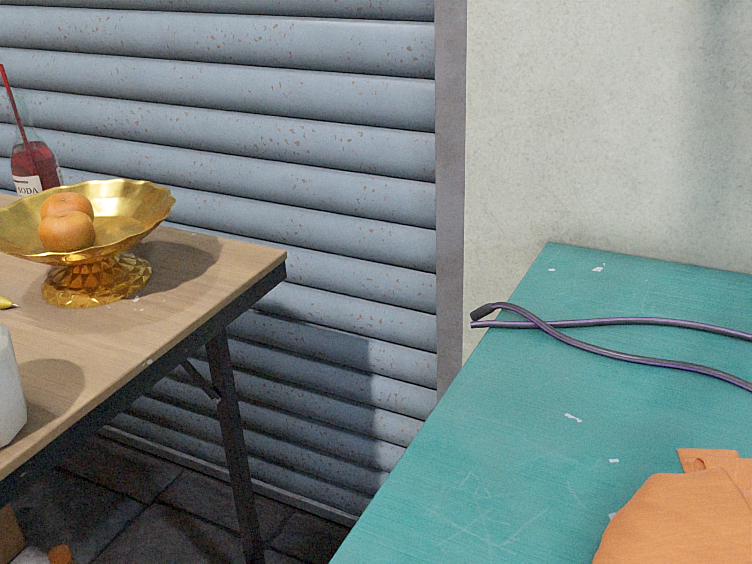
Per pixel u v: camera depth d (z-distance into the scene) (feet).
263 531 5.033
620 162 2.838
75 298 2.938
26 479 2.243
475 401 2.197
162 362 2.703
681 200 2.796
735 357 2.327
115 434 5.875
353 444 4.651
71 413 2.349
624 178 2.859
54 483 5.535
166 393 5.333
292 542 4.935
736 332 2.408
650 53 2.615
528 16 2.751
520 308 2.542
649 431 2.046
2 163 5.037
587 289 2.741
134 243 2.866
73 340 2.724
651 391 2.199
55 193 3.233
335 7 3.359
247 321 4.589
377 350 4.197
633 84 2.688
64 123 4.547
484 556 1.701
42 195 3.194
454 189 3.376
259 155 3.974
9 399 2.193
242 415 5.033
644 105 2.704
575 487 1.876
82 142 4.559
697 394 2.176
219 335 3.539
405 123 3.462
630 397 2.179
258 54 3.663
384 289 3.956
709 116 2.619
